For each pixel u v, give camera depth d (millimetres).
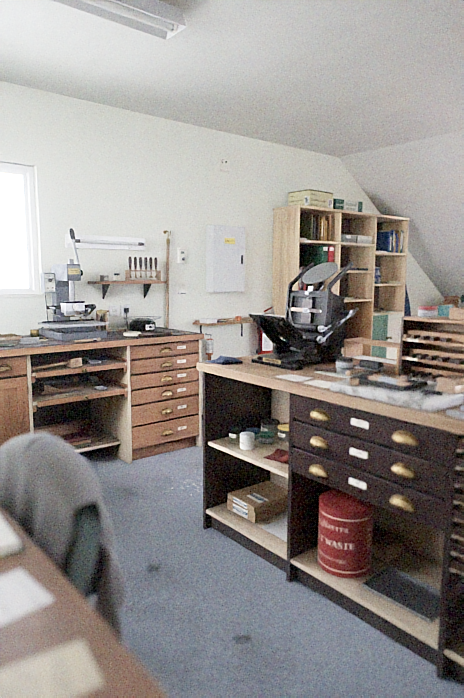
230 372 2422
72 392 3435
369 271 5602
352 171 5712
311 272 2692
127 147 4071
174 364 3818
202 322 4551
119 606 1254
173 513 2923
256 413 2886
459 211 5528
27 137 3603
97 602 1199
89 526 1151
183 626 1994
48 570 1032
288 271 4994
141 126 4127
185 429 3945
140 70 3259
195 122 4349
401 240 5971
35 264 3773
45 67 3232
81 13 2565
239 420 2812
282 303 5091
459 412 1624
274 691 1691
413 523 2307
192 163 4459
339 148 5216
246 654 1851
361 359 2352
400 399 1766
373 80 3409
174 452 3921
